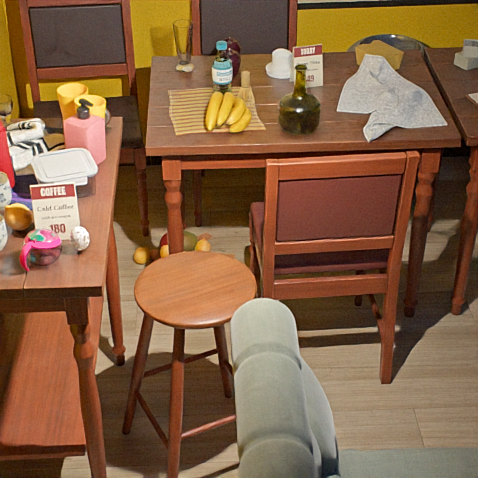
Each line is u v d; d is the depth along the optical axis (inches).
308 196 107.15
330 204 108.25
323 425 82.22
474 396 122.88
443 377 125.76
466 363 127.97
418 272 131.13
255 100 126.19
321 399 85.77
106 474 101.80
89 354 91.27
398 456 92.94
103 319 136.08
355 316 136.17
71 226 89.69
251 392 73.78
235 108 118.44
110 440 117.04
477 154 120.78
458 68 133.41
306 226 110.16
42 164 96.06
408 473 91.17
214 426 105.47
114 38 150.58
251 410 72.30
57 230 89.64
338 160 103.96
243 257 148.25
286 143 116.57
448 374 126.23
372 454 93.34
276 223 109.66
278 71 131.49
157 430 107.59
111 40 150.65
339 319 135.64
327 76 131.97
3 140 94.42
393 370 126.88
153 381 125.46
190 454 115.03
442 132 118.34
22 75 161.29
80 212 93.98
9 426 102.95
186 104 125.31
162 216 158.04
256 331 79.08
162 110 124.01
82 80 162.16
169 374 126.53
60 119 110.16
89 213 93.82
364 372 126.59
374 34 159.59
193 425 118.91
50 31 148.76
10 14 155.32
